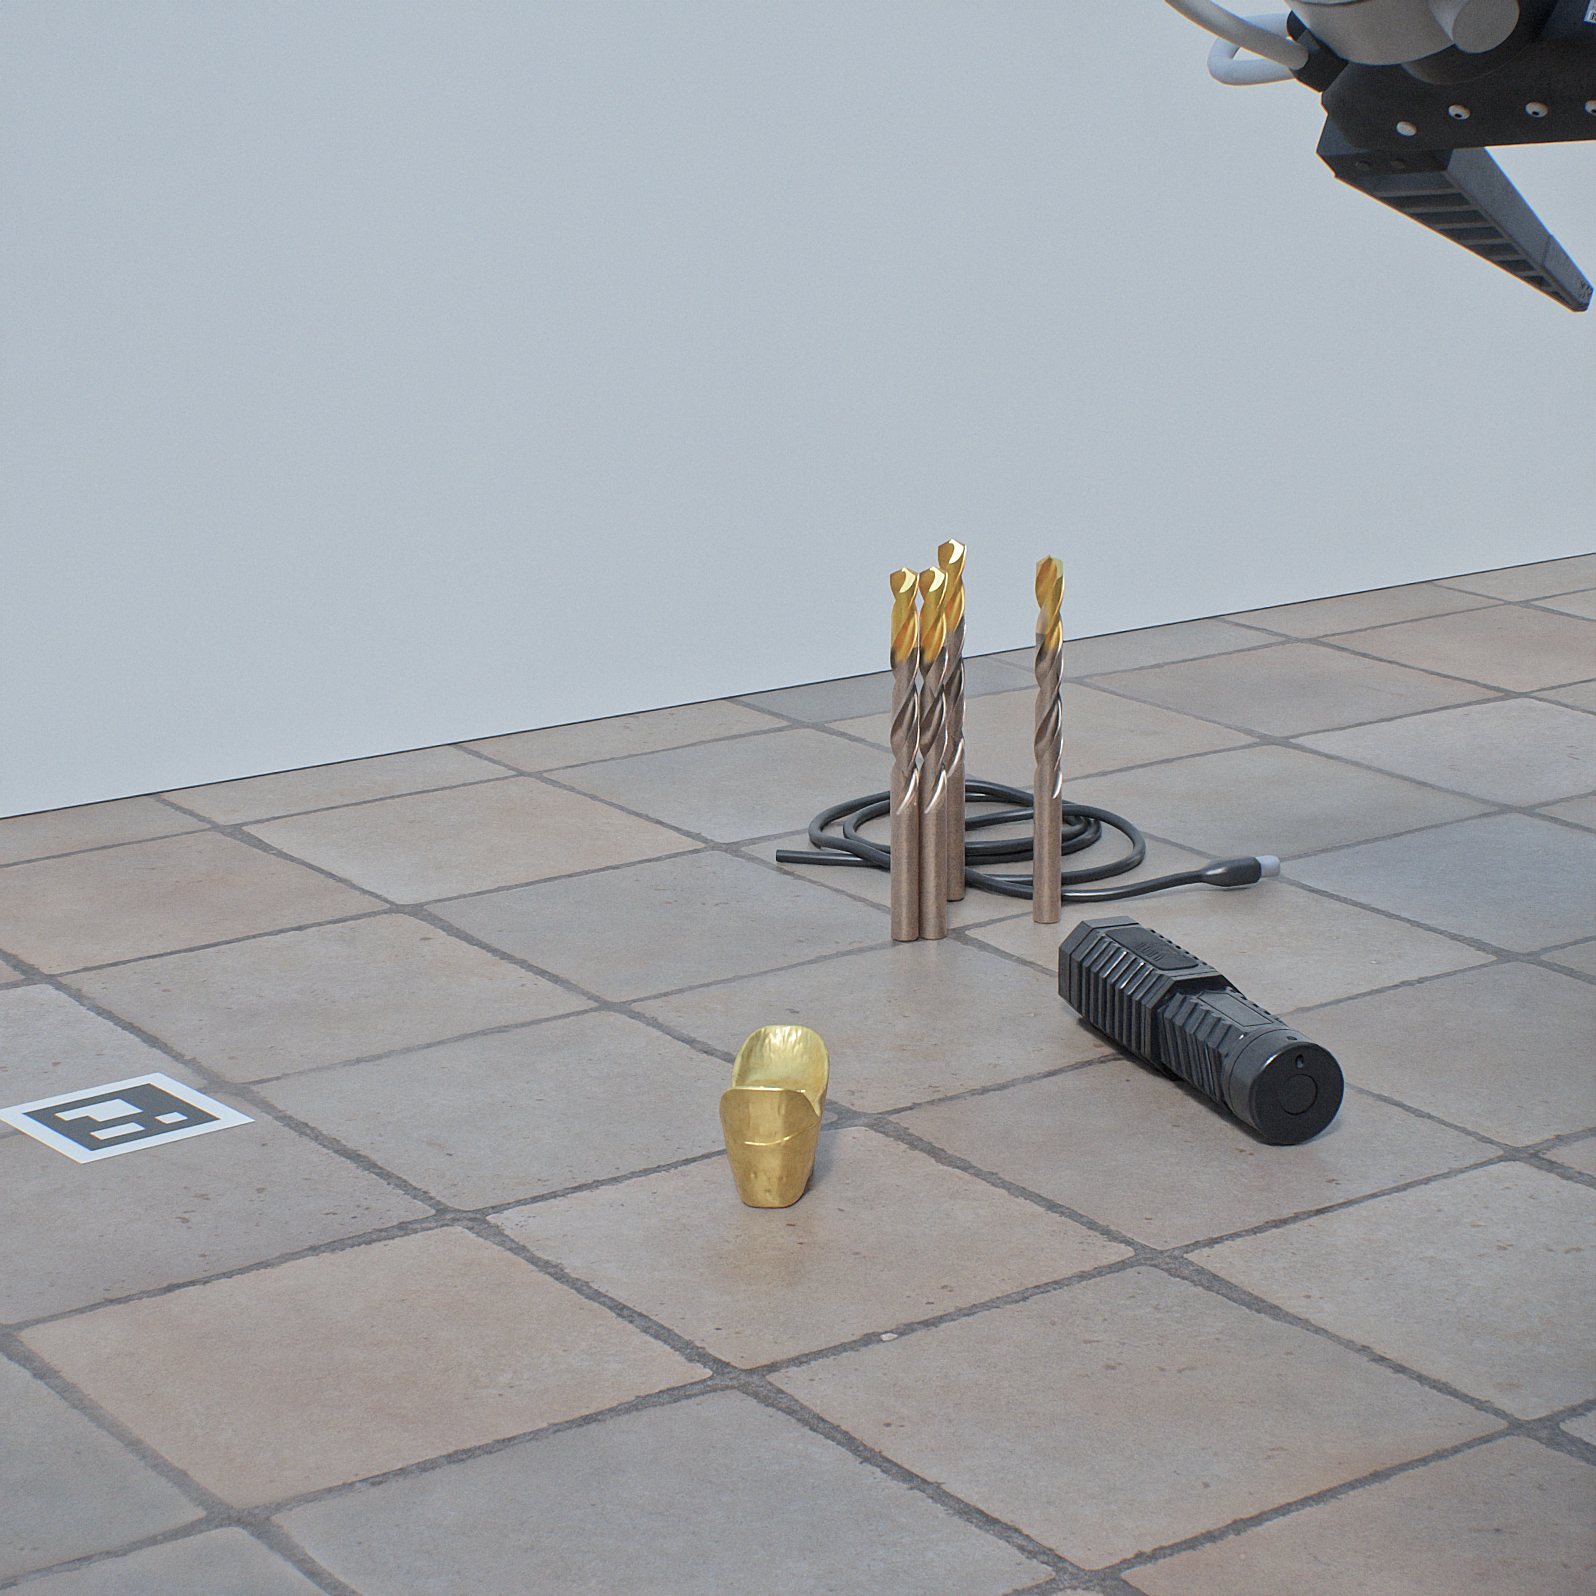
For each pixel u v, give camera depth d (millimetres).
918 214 1729
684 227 1659
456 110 1583
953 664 1385
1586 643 1818
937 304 1745
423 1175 1136
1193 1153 1148
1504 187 1153
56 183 1489
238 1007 1293
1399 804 1536
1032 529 1804
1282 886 1424
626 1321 1027
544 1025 1272
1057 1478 930
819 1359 1001
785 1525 906
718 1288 1049
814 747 1634
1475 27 992
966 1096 1200
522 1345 1011
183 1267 1067
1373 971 1322
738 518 1706
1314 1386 981
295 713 1598
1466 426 1953
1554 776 1577
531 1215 1103
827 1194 1118
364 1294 1046
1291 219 1857
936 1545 895
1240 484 1873
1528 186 1943
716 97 1654
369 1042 1256
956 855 1403
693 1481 930
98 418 1520
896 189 1719
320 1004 1296
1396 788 1560
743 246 1678
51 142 1485
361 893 1425
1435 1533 899
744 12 1654
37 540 1515
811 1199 1114
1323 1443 948
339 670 1606
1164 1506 914
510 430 1629
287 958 1347
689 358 1674
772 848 1480
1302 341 1877
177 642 1560
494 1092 1207
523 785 1576
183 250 1526
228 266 1538
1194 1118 1178
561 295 1630
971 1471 934
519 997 1301
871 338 1728
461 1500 920
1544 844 1477
